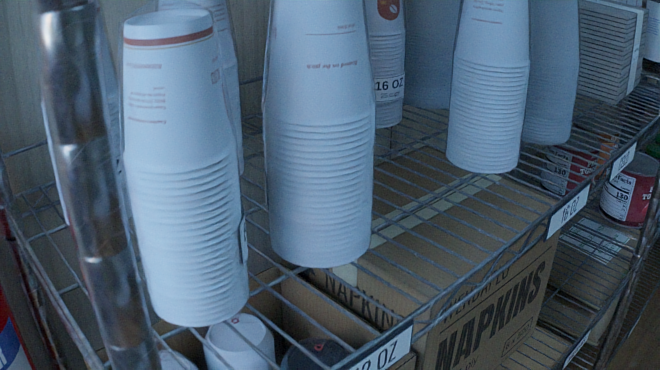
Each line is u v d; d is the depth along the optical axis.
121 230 0.215
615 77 0.851
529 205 0.821
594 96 0.890
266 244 0.934
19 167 0.593
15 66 0.548
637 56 0.911
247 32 0.760
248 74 0.788
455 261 0.697
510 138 0.605
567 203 0.568
